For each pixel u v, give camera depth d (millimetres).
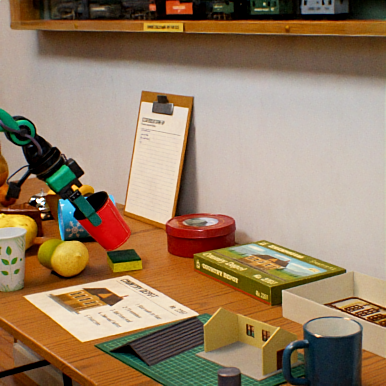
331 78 1693
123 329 1499
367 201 1663
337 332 1259
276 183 1879
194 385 1267
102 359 1379
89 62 2487
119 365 1354
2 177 2596
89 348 1424
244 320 1397
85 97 2539
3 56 2983
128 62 2310
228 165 2013
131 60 2296
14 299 1674
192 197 2156
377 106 1605
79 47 2523
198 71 2054
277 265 1699
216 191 2068
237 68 1931
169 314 1561
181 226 1916
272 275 1639
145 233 2109
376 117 1612
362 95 1632
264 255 1767
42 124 2808
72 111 2620
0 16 2953
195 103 2084
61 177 1713
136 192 2250
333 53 1678
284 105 1819
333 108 1701
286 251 1788
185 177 2168
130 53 2295
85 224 1786
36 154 1718
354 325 1239
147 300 1636
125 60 2321
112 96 2408
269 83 1848
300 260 1725
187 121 2093
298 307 1492
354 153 1672
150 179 2202
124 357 1376
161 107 2178
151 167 2203
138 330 1494
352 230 1709
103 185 2529
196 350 1392
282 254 1769
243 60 1909
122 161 2417
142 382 1291
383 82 1585
